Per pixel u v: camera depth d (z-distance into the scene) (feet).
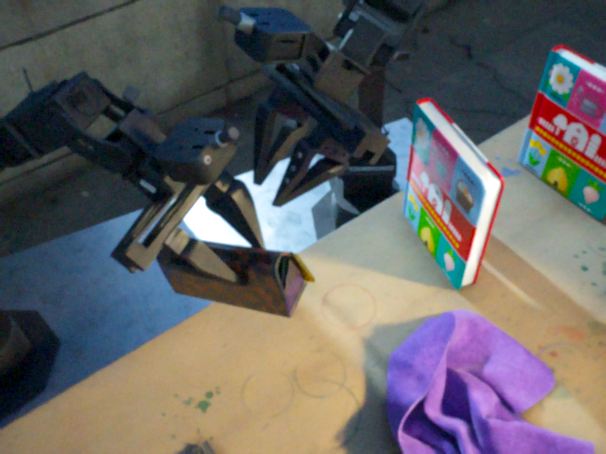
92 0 5.971
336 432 2.231
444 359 2.254
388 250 2.805
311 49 1.514
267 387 2.368
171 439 2.245
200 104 7.522
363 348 2.463
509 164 3.156
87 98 1.577
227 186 1.773
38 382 3.093
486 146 3.260
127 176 1.631
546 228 2.847
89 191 6.820
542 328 2.484
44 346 3.237
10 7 5.554
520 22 8.786
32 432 2.291
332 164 1.735
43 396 3.071
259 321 2.577
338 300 2.629
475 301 2.590
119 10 6.205
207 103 7.580
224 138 1.356
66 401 2.371
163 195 1.652
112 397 2.372
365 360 2.426
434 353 2.244
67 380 3.126
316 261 2.783
